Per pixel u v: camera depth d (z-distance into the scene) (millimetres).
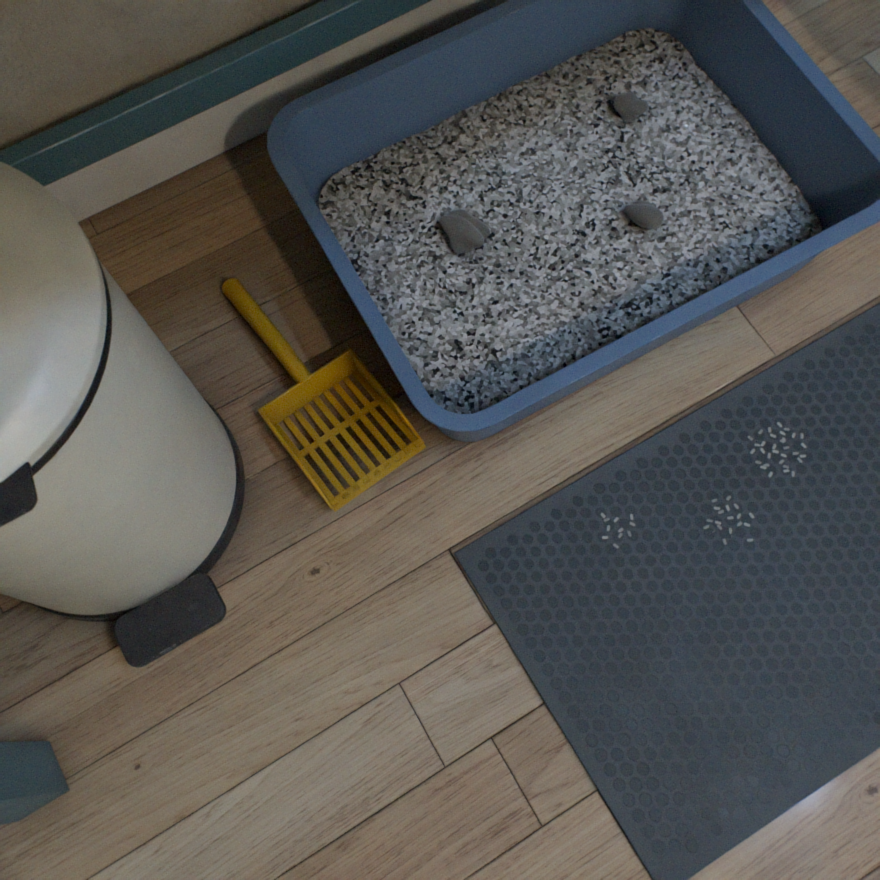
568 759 751
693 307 738
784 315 883
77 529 570
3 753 676
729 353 871
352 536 817
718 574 796
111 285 543
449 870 725
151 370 586
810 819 733
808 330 877
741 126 898
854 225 760
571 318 830
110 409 525
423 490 830
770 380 857
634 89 915
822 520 811
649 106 909
